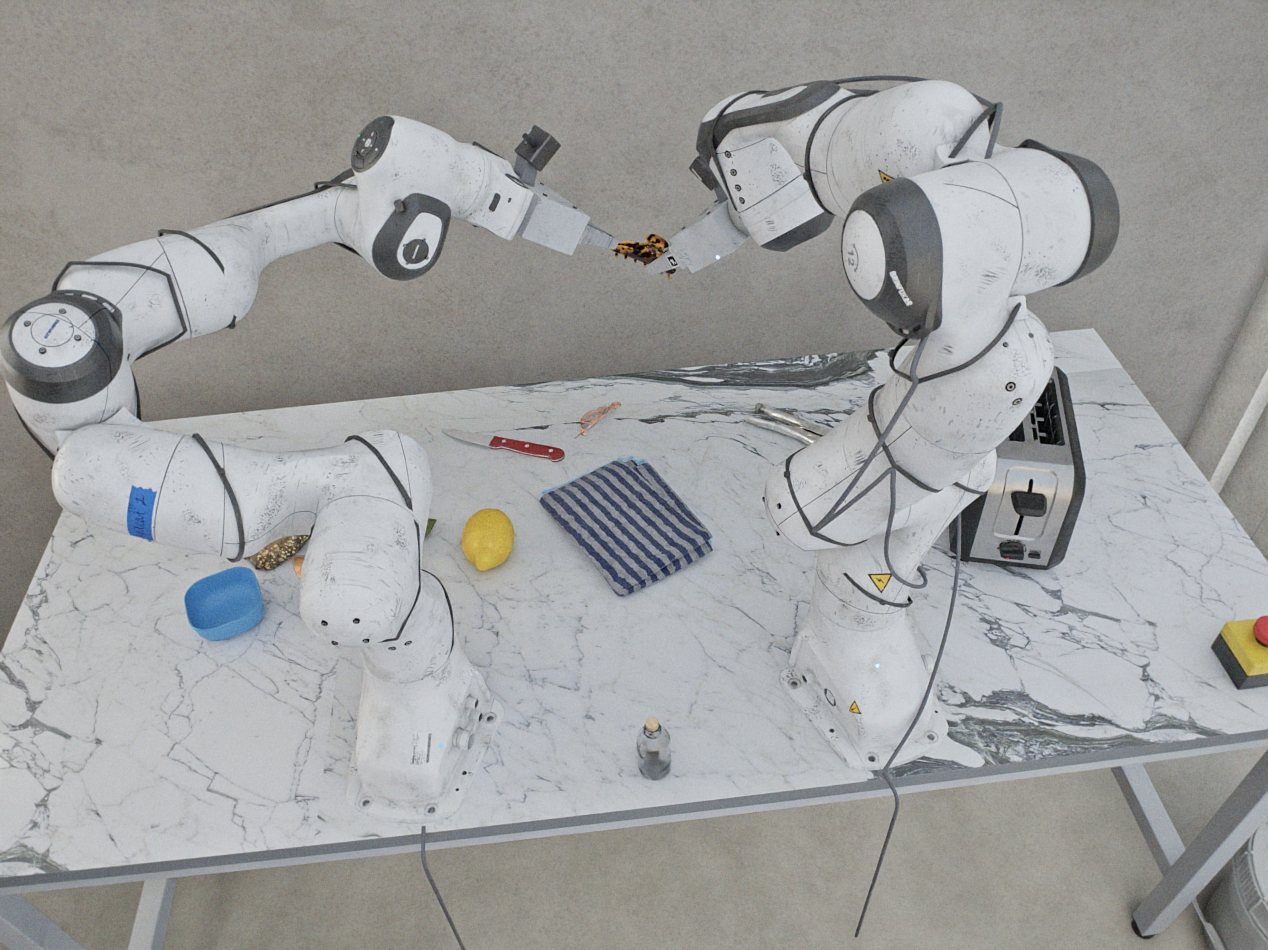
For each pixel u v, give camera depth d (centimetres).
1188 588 130.7
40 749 120.6
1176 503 142.0
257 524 92.8
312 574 90.1
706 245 125.1
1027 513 122.1
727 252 123.8
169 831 112.0
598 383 168.1
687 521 139.4
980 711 118.8
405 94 146.1
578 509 142.1
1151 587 131.1
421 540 98.5
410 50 141.7
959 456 82.3
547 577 137.3
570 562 139.1
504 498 149.0
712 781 113.8
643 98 152.3
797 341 191.1
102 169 146.4
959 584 133.1
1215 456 222.0
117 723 122.9
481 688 118.9
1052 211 70.7
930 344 76.8
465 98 147.9
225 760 118.5
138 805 114.6
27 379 85.3
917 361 75.5
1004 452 125.8
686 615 131.4
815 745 116.6
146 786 116.3
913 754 114.0
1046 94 162.4
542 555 140.3
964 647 125.6
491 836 115.1
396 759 109.7
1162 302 198.9
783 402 162.3
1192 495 143.0
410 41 140.8
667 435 157.7
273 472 93.6
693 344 187.6
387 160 105.1
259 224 110.5
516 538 142.9
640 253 137.5
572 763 116.3
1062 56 158.1
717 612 131.6
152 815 113.6
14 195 146.8
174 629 133.5
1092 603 129.7
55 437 92.0
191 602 133.1
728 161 106.4
